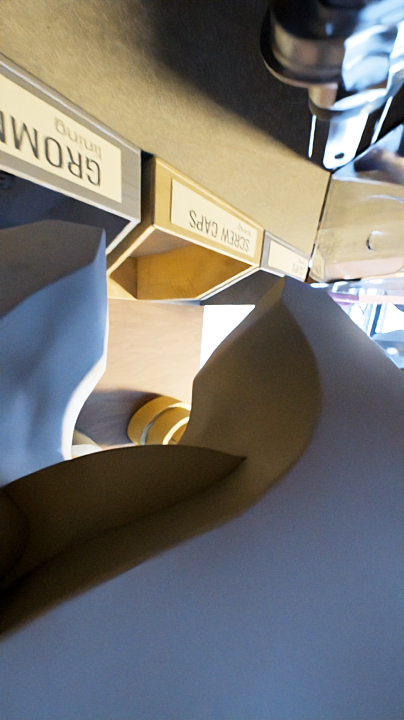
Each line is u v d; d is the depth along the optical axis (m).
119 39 0.069
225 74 0.078
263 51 0.052
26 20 0.066
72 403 0.080
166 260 0.280
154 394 0.420
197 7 0.061
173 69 0.077
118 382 0.360
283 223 0.194
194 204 0.141
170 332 0.415
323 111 0.062
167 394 0.444
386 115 0.091
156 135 0.105
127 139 0.108
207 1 0.060
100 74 0.080
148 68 0.077
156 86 0.083
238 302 0.366
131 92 0.085
